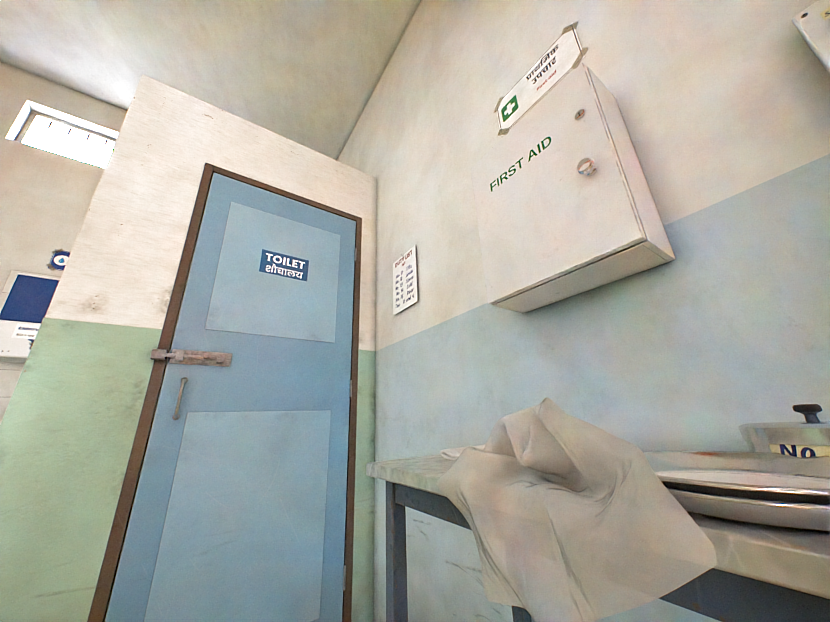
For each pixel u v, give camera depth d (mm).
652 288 625
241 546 1081
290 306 1440
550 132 716
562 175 670
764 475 326
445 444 1061
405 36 2016
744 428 377
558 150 689
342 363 1502
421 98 1665
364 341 1610
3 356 1604
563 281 676
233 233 1394
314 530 1220
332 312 1551
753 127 538
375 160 2108
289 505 1199
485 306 1009
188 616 960
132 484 979
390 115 2010
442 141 1408
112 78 2250
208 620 982
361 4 1906
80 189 2158
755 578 193
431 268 1313
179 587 968
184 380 1111
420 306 1336
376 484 1400
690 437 541
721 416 513
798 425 329
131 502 966
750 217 523
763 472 331
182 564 987
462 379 1044
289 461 1244
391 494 597
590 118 636
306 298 1496
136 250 1174
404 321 1429
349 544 1277
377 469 598
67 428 939
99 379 1010
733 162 552
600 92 675
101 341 1040
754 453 353
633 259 591
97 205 1148
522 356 858
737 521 225
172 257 1234
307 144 2842
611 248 558
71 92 2303
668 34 678
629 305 655
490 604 815
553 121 714
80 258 1076
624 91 740
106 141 2420
